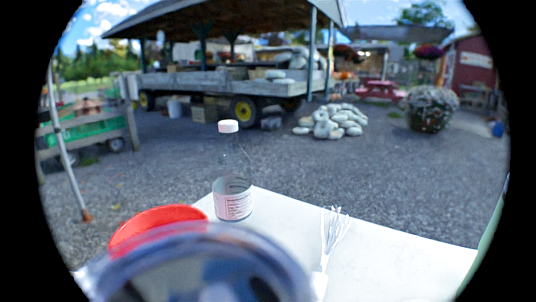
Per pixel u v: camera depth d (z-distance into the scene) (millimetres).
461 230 1311
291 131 3690
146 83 4606
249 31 5505
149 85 4562
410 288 260
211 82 3546
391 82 6766
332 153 2722
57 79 4322
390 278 279
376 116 5018
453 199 1683
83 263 1029
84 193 1728
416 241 343
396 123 4353
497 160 2465
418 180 2022
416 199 1716
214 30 5254
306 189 1883
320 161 2469
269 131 3620
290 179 2064
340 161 2473
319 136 3225
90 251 1123
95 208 1539
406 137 3420
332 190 1878
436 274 274
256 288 108
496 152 2749
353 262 311
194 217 227
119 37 5176
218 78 3439
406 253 320
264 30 5284
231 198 311
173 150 2782
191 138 3277
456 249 314
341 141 3172
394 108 6248
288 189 1879
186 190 1856
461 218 1427
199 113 4174
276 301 99
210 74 3504
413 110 3589
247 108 3657
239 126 3798
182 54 11323
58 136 1153
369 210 1598
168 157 2560
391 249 331
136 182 1959
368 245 342
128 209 1562
